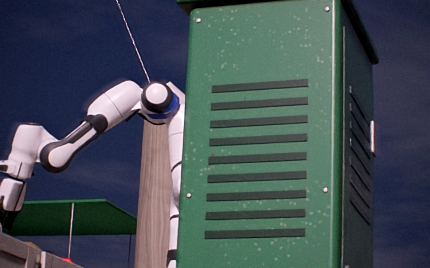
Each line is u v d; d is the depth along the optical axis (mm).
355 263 1607
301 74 1599
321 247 1503
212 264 1549
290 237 1523
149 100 3281
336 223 1512
